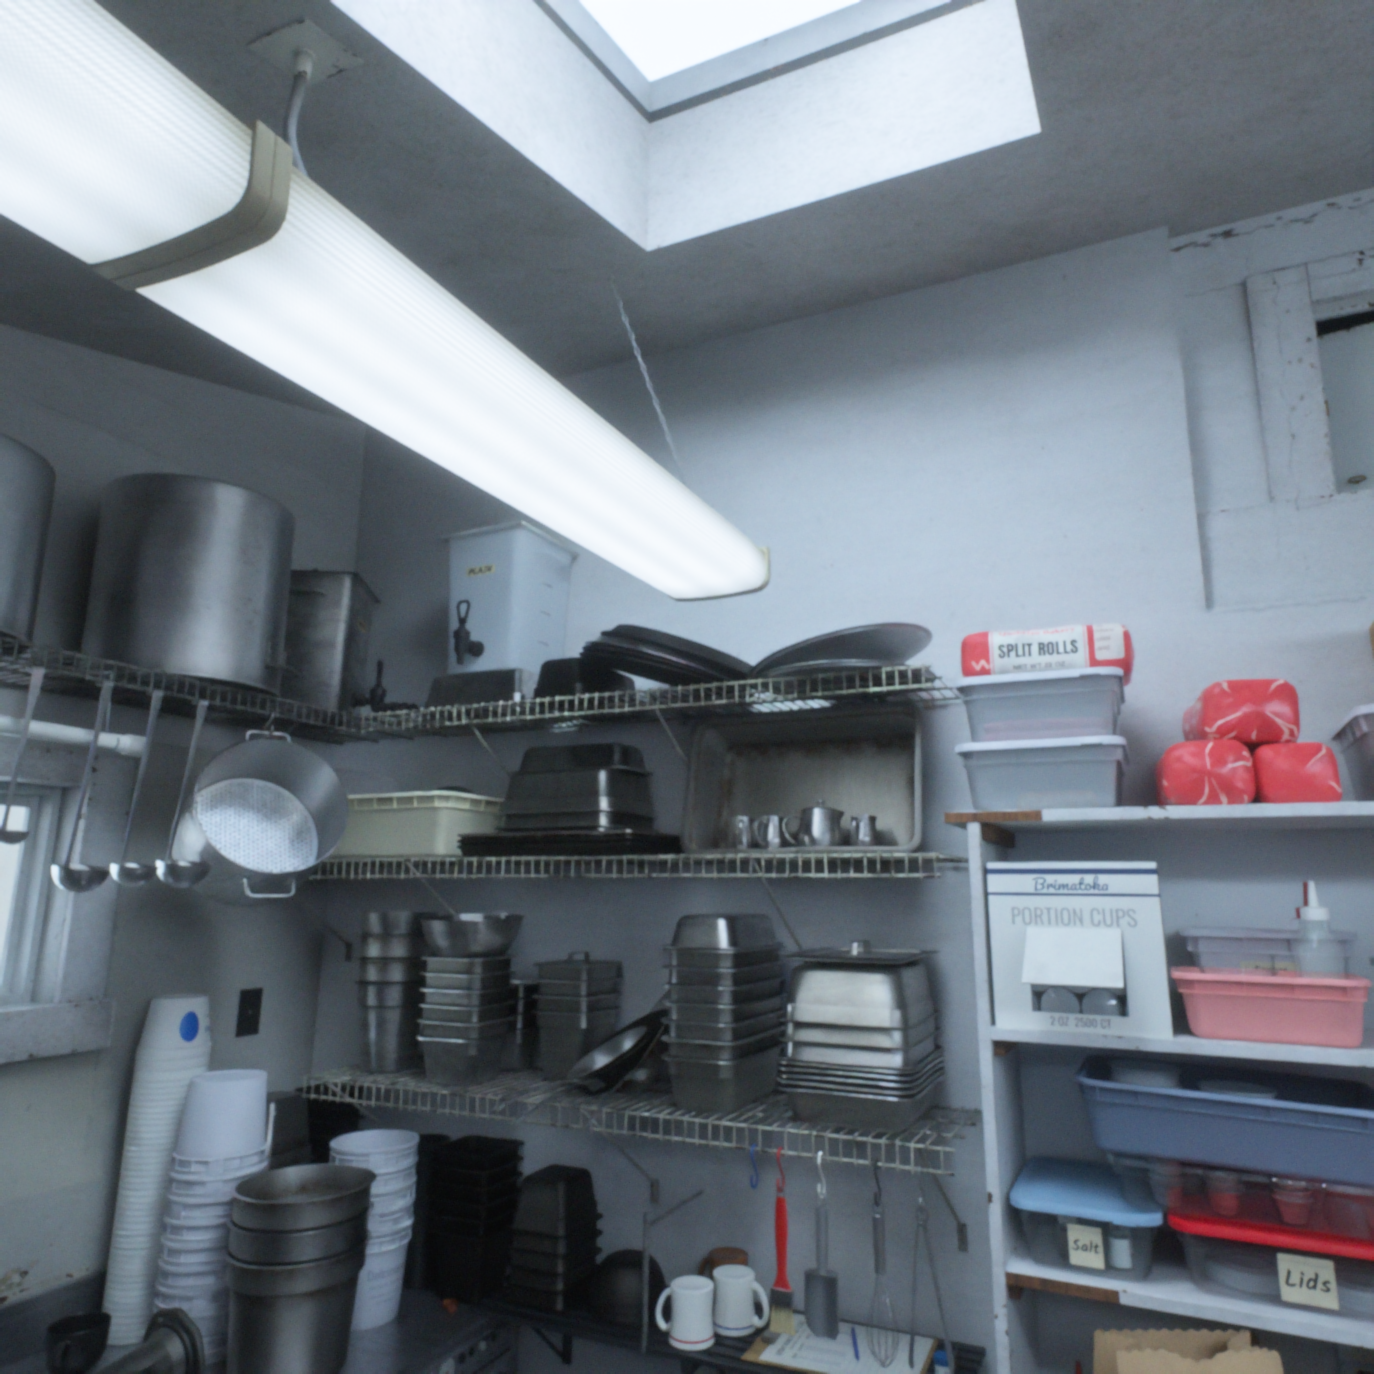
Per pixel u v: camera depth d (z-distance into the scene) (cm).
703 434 257.7
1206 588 203.8
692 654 208.3
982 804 209.8
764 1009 206.5
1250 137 182.3
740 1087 193.5
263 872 198.7
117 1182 220.9
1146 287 216.5
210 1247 199.6
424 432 124.9
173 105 78.1
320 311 98.5
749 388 254.5
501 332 242.8
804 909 221.7
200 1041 221.9
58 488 221.3
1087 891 167.3
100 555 208.5
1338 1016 150.6
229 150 82.7
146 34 128.9
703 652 205.8
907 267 226.0
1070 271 224.4
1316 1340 170.0
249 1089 209.9
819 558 236.9
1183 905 189.6
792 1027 185.2
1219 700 167.8
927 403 232.9
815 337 249.2
